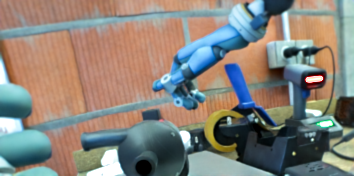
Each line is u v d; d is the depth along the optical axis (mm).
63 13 591
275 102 902
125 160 288
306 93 606
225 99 826
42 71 608
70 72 636
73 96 655
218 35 500
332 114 896
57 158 680
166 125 287
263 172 318
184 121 794
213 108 818
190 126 758
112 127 718
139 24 670
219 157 418
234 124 476
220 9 740
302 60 835
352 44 947
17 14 553
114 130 285
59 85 634
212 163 391
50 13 579
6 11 543
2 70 557
